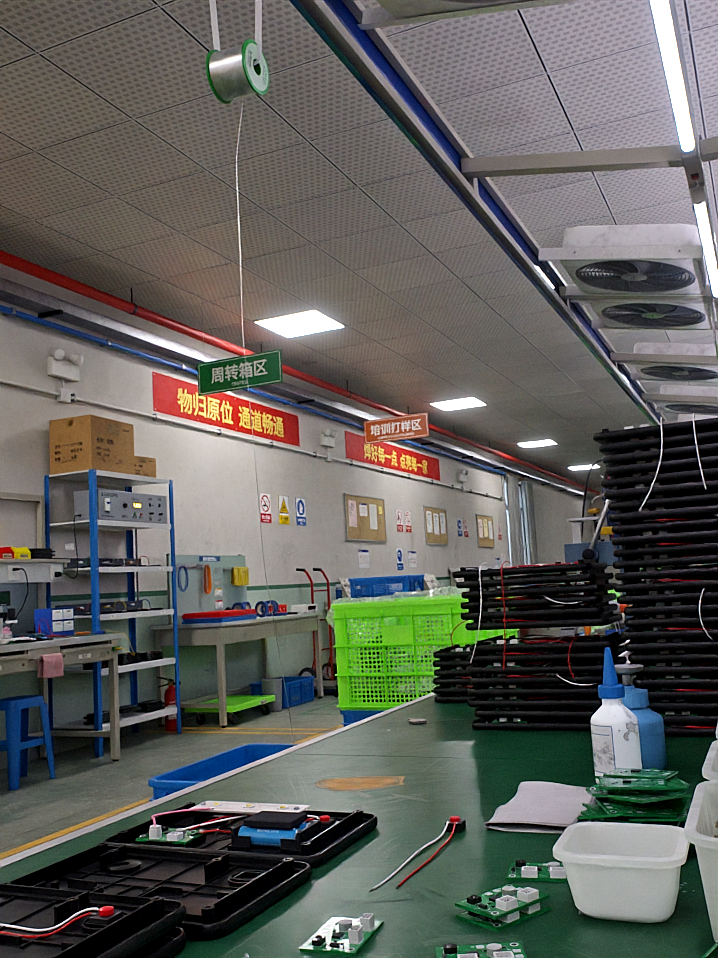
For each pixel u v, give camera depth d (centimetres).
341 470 1003.4
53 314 591.0
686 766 87.3
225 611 654.7
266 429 858.3
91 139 432.8
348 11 173.3
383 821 73.7
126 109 408.1
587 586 112.7
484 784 84.8
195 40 360.1
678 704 103.5
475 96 414.8
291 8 344.2
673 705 103.7
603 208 551.6
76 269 600.3
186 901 56.3
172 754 542.7
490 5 157.6
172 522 640.7
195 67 378.9
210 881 59.7
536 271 296.1
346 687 332.3
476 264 636.5
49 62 368.9
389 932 50.1
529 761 94.0
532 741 105.3
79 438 578.2
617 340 870.0
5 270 573.9
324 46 369.6
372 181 495.8
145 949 48.3
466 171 233.4
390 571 1102.3
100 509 574.4
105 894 52.5
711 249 261.2
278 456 875.1
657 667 104.4
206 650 731.8
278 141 445.5
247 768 98.9
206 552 746.3
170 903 50.7
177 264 602.2
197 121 422.1
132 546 655.4
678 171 506.2
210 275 626.6
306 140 445.9
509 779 86.2
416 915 52.4
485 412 1206.0
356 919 51.9
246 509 810.9
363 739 113.6
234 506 793.0
